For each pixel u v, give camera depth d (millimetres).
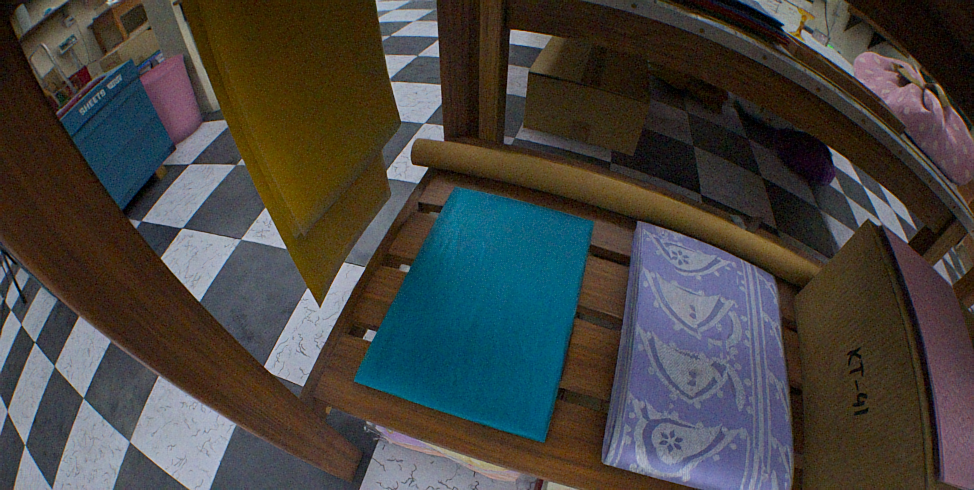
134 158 743
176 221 788
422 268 446
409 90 1012
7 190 52
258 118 243
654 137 924
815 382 361
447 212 486
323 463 423
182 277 702
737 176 876
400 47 1206
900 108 317
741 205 817
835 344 333
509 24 530
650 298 405
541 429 361
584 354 406
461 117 560
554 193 505
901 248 247
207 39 165
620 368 377
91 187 95
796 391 572
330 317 652
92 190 96
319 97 288
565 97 789
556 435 369
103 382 587
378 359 390
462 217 481
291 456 546
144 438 542
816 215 842
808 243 779
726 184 852
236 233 752
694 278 417
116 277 126
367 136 387
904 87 297
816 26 1357
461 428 372
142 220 806
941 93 217
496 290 432
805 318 408
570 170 480
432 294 430
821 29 1349
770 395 350
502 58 600
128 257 130
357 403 381
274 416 303
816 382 359
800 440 358
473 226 474
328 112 309
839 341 326
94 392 576
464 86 504
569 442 366
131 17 1618
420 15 1440
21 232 66
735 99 1151
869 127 339
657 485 345
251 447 549
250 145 259
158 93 770
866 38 1110
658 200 462
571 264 451
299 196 335
